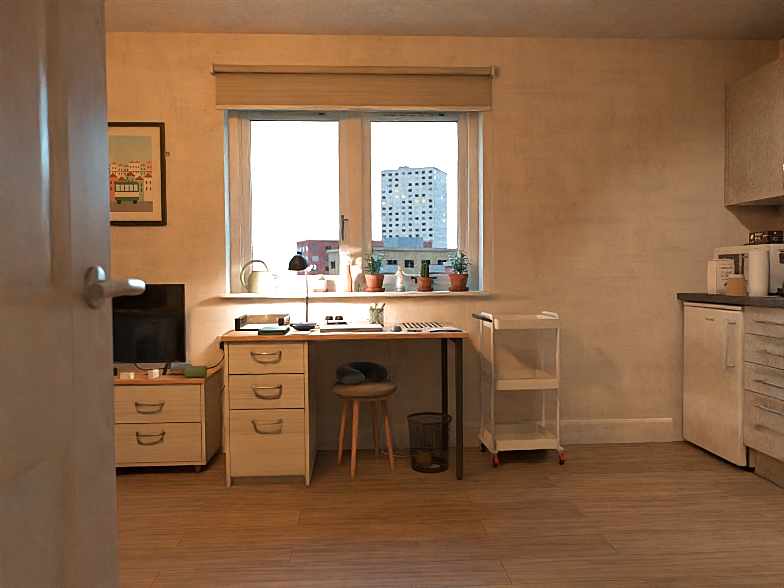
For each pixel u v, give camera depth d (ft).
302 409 9.910
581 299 12.180
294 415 9.906
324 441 11.929
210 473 10.595
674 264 12.261
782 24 11.433
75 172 2.289
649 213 12.200
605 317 12.218
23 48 1.955
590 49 12.030
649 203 12.194
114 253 11.653
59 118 2.195
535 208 12.071
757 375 9.937
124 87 11.566
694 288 12.300
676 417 12.364
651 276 12.243
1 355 1.806
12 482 1.902
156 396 10.445
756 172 11.271
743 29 11.655
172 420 10.473
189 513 8.828
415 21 11.155
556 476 10.289
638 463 10.947
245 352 9.830
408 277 12.536
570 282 12.156
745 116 11.571
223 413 11.863
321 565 7.222
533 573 6.988
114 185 11.568
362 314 11.950
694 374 11.694
